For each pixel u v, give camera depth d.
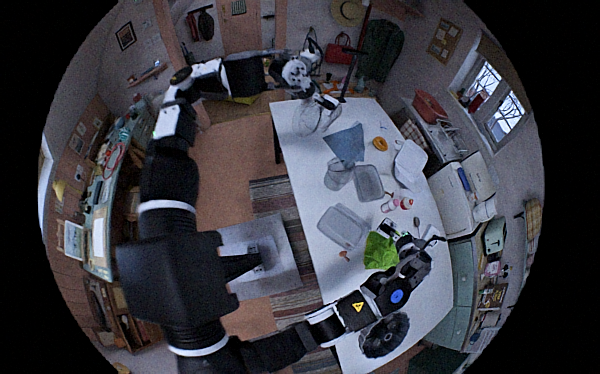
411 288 0.185
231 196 1.430
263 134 1.734
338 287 0.539
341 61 1.159
